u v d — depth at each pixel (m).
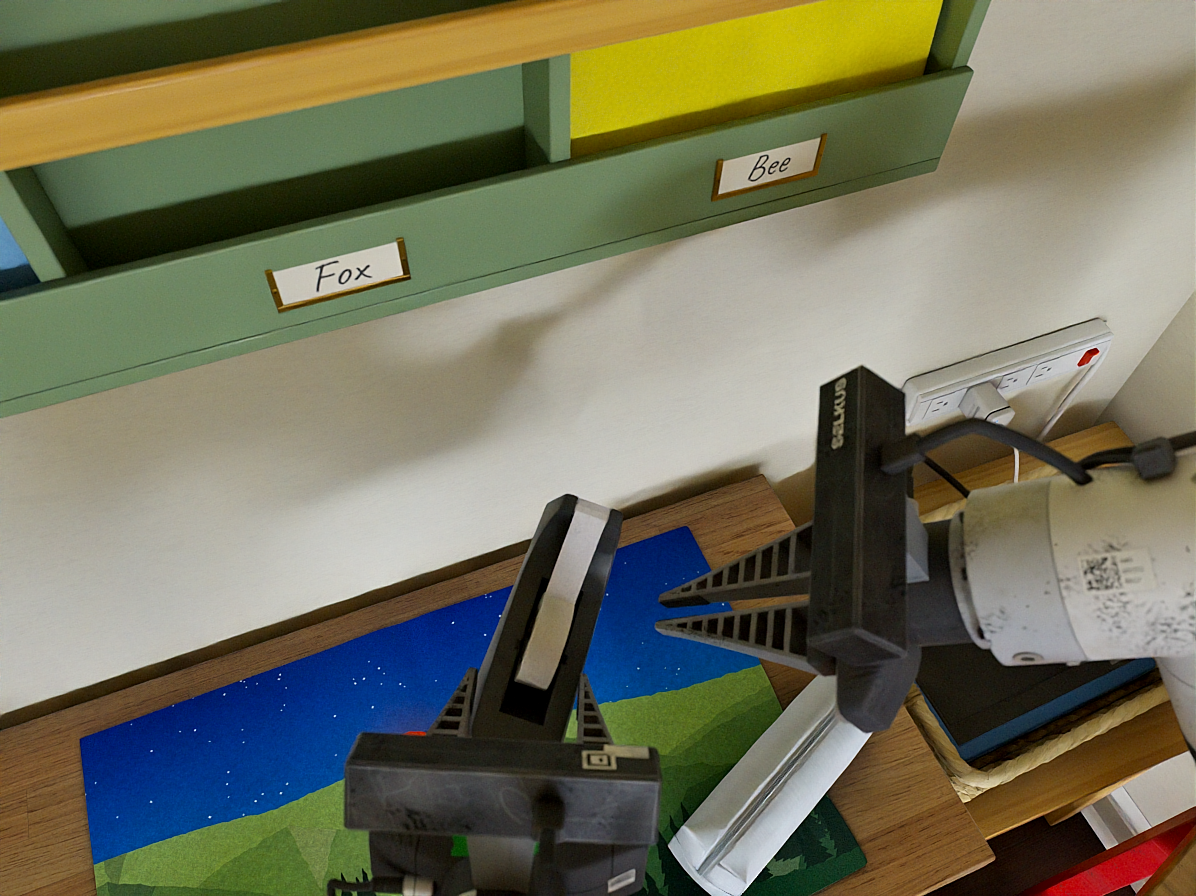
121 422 0.613
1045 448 0.368
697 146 0.534
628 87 0.519
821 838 0.771
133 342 0.490
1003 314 0.953
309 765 0.796
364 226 0.489
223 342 0.513
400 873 0.429
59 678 0.814
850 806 0.790
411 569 0.897
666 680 0.847
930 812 0.789
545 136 0.508
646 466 0.916
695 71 0.528
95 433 0.612
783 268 0.755
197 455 0.664
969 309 0.919
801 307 0.807
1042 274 0.920
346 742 0.808
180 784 0.784
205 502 0.707
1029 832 1.513
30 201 0.431
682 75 0.526
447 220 0.507
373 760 0.365
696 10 0.462
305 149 0.501
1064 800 0.935
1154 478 0.365
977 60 0.655
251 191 0.508
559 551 0.569
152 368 0.508
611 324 0.727
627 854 0.427
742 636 0.483
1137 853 1.063
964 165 0.741
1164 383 1.159
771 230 0.713
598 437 0.843
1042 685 0.972
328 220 0.481
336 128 0.498
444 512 0.842
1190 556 0.344
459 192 0.497
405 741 0.381
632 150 0.520
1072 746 0.863
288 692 0.832
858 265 0.791
